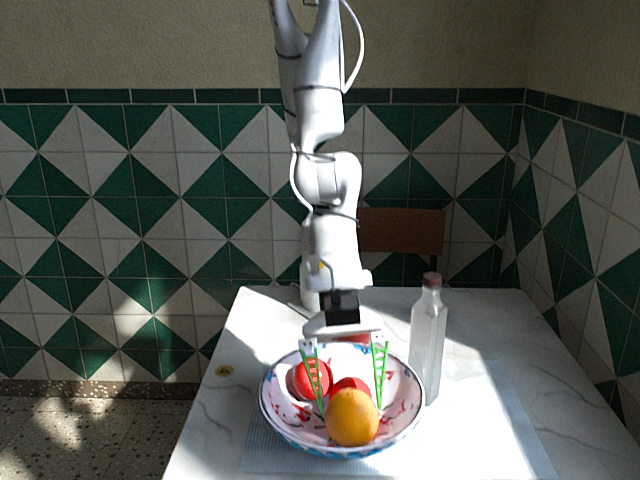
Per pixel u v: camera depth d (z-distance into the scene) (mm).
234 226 1670
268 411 723
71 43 1475
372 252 1687
